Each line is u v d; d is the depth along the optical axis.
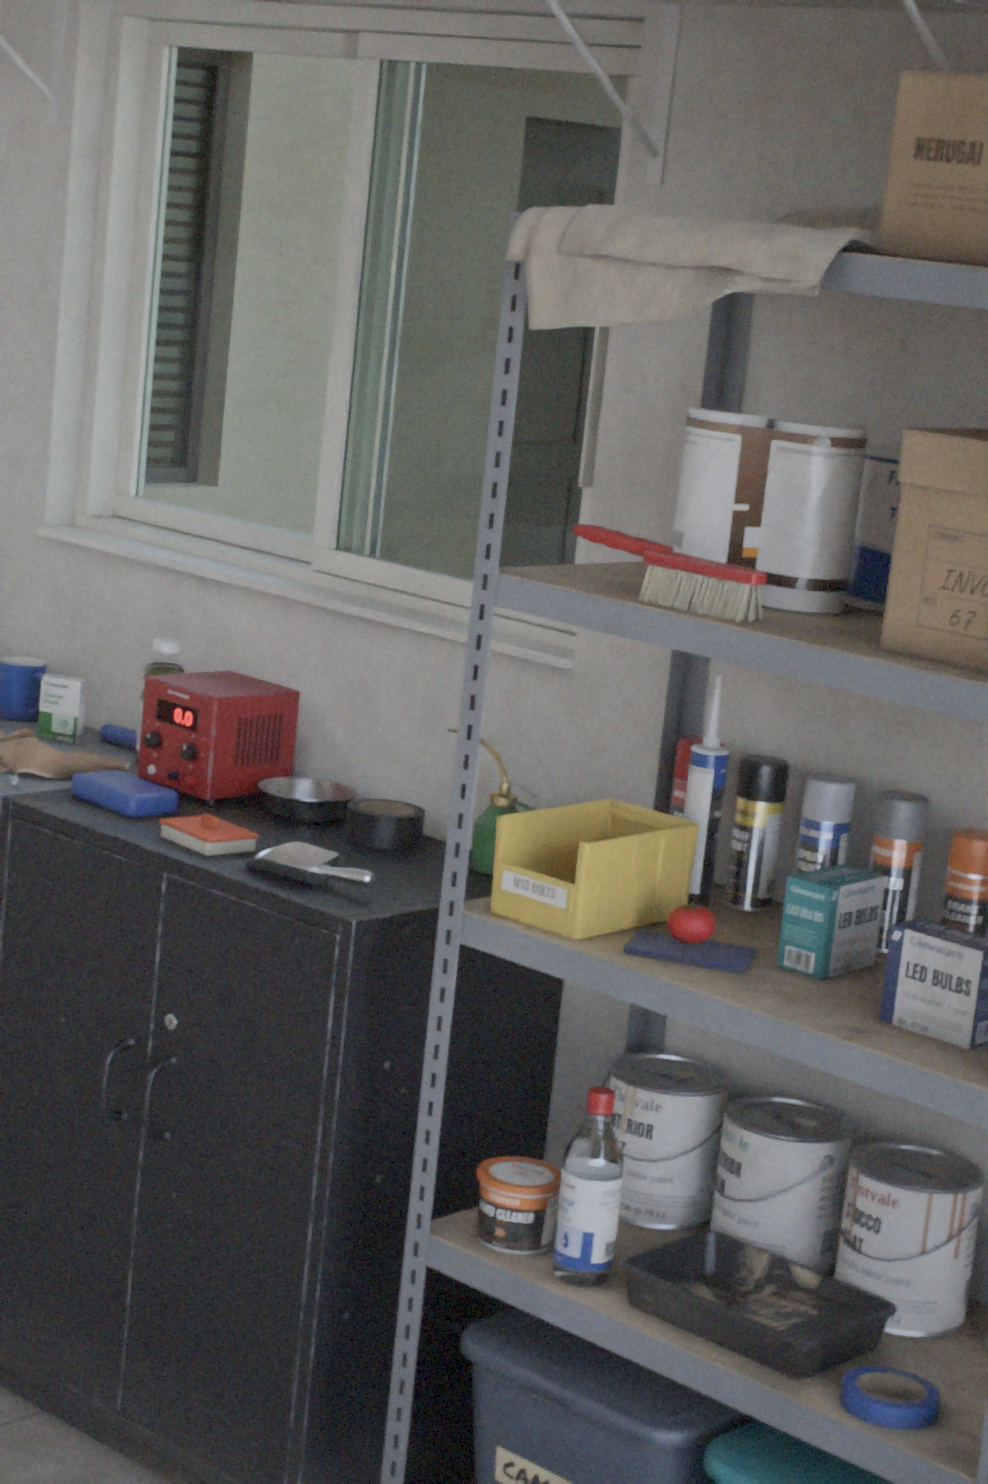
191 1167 3.927
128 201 4.705
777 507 3.366
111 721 4.677
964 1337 3.467
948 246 3.059
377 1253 3.844
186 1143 3.930
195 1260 3.935
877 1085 3.119
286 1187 3.796
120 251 4.714
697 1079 3.757
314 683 4.340
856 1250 3.451
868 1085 3.128
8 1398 4.236
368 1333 3.865
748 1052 3.815
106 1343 4.083
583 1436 3.519
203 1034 3.889
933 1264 3.435
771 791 3.654
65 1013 4.093
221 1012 3.860
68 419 4.749
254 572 4.475
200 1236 3.924
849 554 3.391
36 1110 4.156
